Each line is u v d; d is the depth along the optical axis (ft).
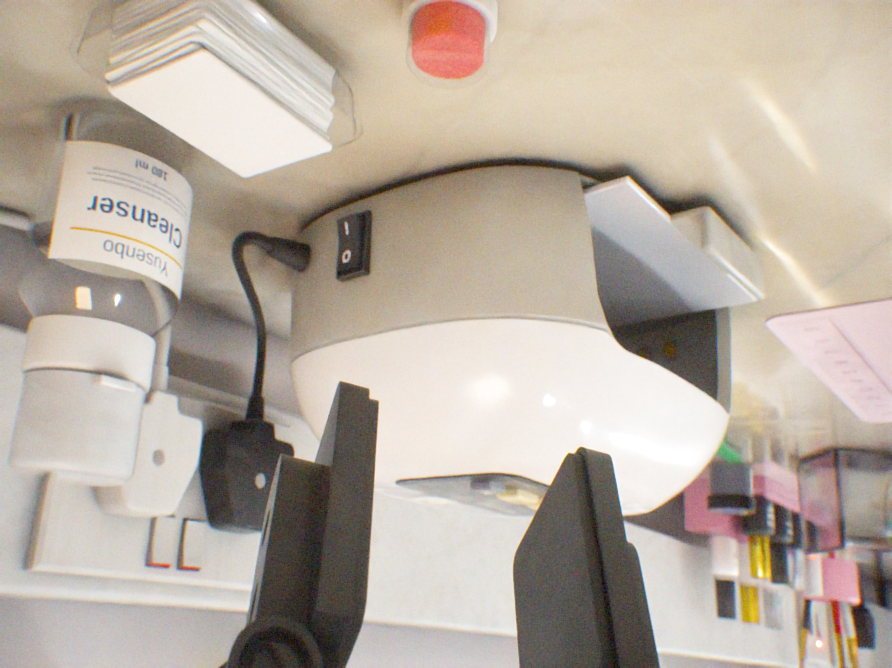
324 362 1.352
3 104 1.211
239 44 0.919
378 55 1.045
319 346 1.364
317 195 1.384
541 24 0.976
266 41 0.962
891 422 2.385
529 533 0.552
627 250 1.413
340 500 0.428
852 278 1.549
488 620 2.314
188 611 1.799
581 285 1.201
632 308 1.645
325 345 1.353
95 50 1.081
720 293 1.553
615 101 1.101
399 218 1.291
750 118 1.120
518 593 0.550
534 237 1.203
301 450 1.866
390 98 1.125
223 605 1.674
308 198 1.396
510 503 1.556
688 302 1.601
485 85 1.086
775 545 3.370
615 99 1.097
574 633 0.460
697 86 1.064
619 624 0.436
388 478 1.432
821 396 2.210
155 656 1.733
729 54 1.007
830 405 2.278
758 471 3.090
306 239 1.441
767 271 1.542
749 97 1.080
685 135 1.162
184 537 1.578
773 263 1.511
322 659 0.402
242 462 1.609
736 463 2.997
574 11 0.954
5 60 1.117
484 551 2.336
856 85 1.050
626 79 1.058
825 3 0.927
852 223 1.363
